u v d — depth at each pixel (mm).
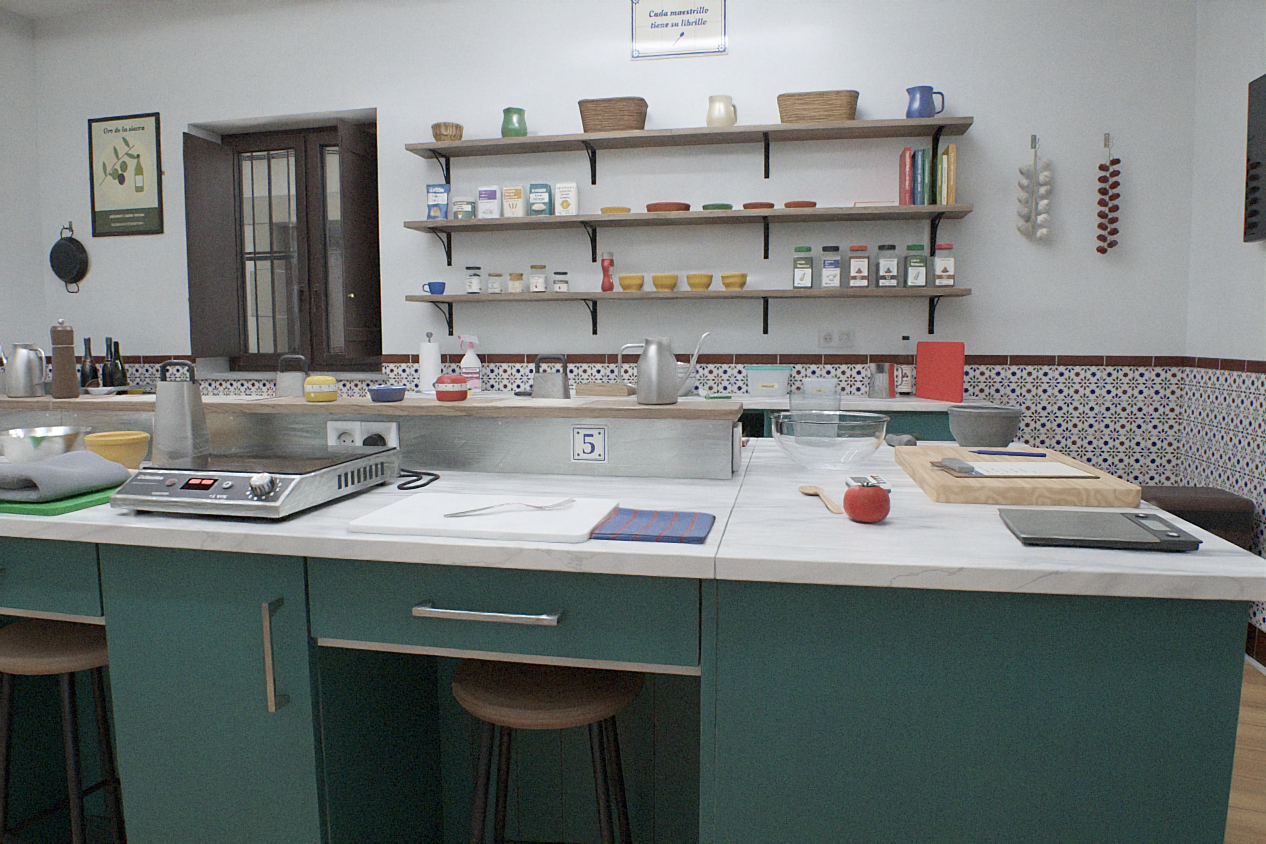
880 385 3489
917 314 3691
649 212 3628
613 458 1595
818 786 1060
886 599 1020
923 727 1026
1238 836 1864
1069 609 979
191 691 1233
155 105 4325
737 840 1088
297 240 4505
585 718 1216
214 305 4394
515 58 3927
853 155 3677
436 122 4033
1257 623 2862
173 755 1252
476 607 1127
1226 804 964
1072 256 3541
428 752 1583
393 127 4078
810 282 3619
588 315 3981
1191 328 3436
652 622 1081
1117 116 3450
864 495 1176
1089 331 3557
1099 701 982
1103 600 970
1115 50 3425
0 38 4227
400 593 1147
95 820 1822
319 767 1214
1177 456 3529
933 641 1014
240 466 1304
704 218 3630
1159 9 3374
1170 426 3523
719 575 1022
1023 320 3606
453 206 3914
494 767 1622
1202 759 965
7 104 4292
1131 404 3546
